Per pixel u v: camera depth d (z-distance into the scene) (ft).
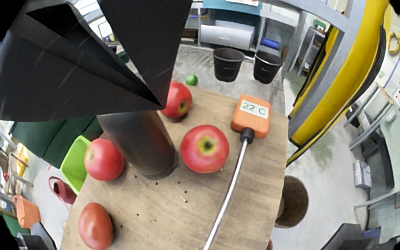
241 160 0.649
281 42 6.453
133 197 0.567
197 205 0.571
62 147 1.144
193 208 0.561
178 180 0.641
